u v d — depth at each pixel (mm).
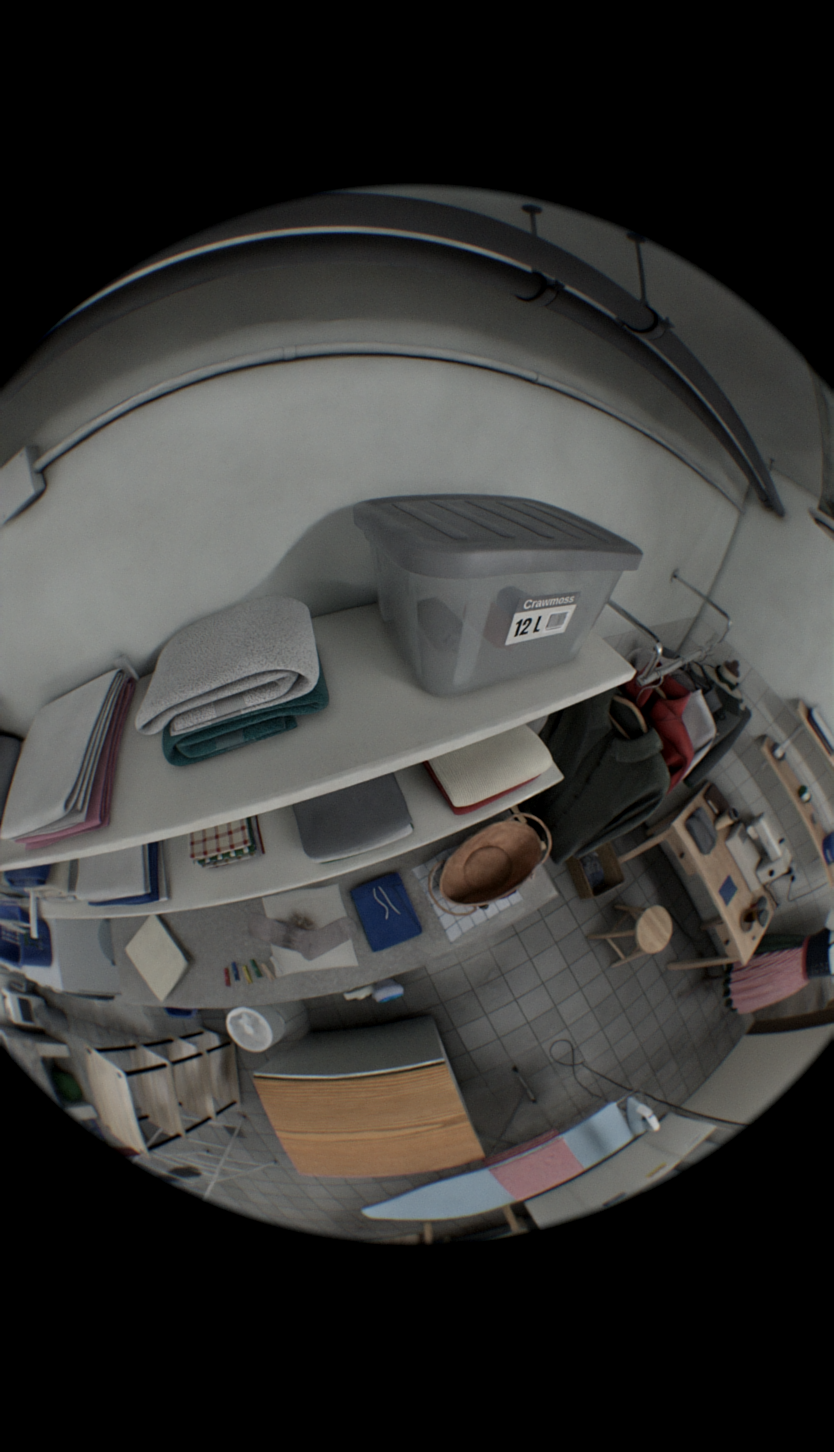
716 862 998
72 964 498
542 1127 494
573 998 1181
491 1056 982
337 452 323
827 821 451
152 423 165
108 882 378
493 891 943
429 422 325
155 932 706
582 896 1592
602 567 268
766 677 860
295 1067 591
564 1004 1164
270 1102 387
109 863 413
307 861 574
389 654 439
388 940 815
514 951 1449
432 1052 689
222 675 259
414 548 216
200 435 219
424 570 226
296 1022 988
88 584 262
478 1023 1149
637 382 267
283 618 323
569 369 262
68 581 234
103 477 174
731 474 497
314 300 114
